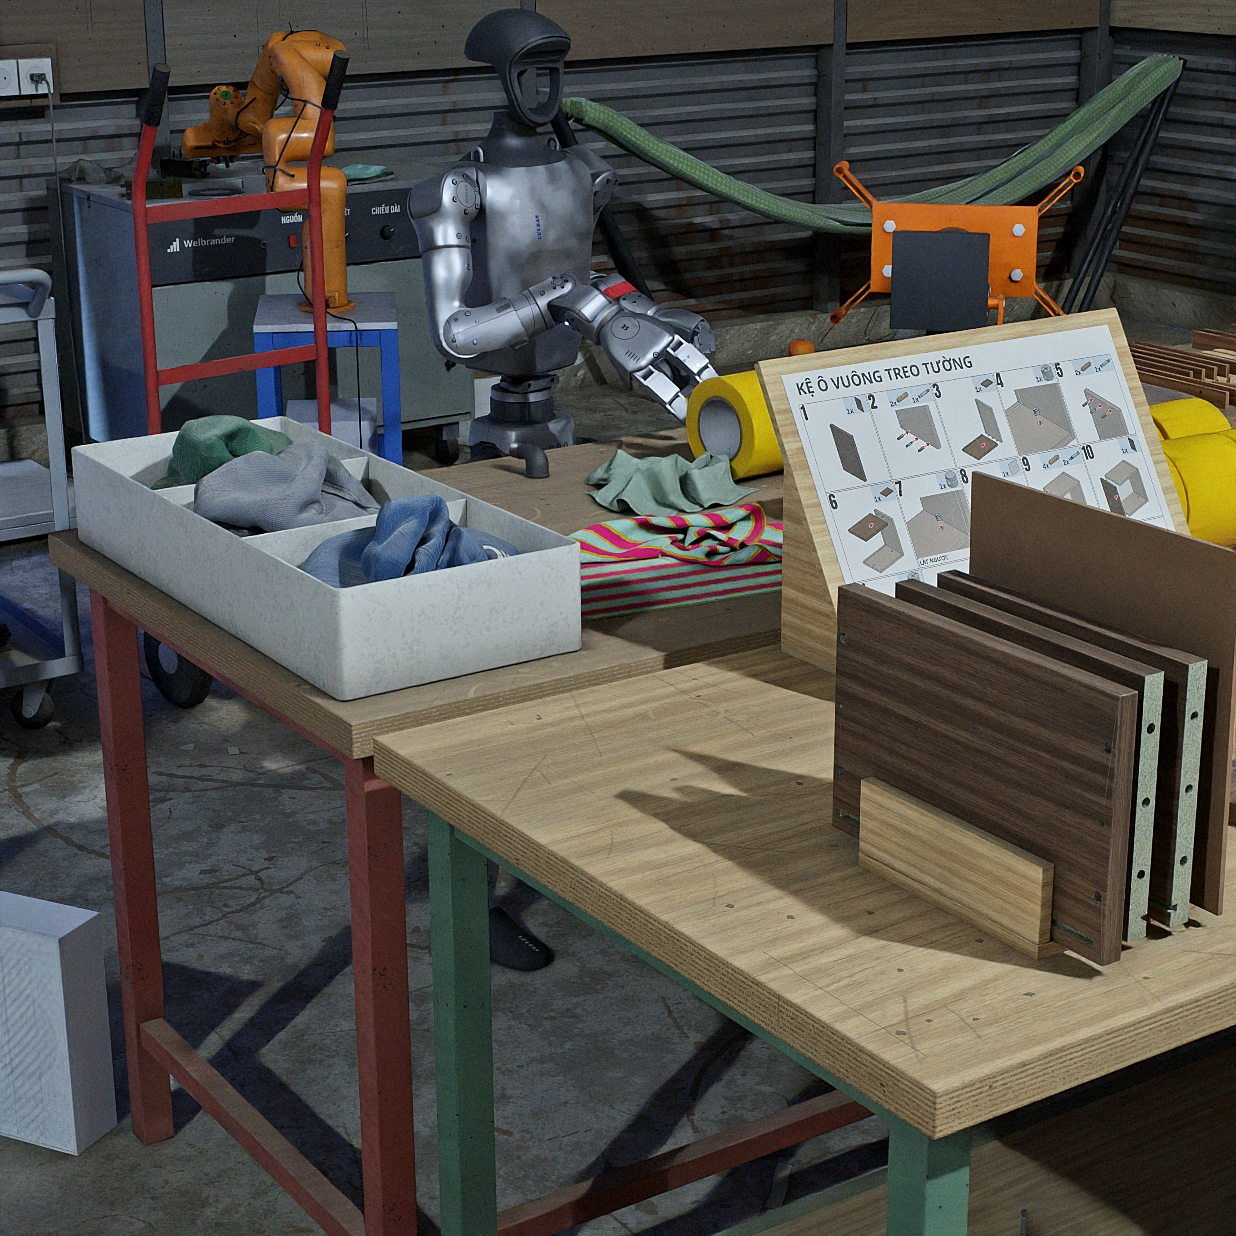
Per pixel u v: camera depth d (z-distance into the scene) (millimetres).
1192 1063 2742
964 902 1727
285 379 5758
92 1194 2827
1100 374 2395
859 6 7203
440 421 6054
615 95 6895
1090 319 2409
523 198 3146
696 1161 2577
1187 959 1671
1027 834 1675
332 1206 2489
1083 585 1759
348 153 6317
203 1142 2939
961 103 7656
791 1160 2889
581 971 3377
